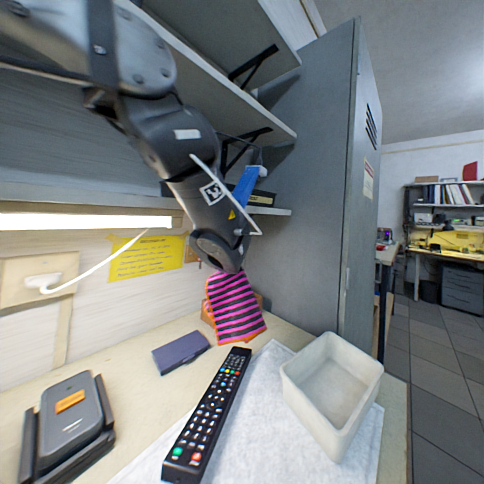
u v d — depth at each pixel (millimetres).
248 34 514
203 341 434
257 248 704
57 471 207
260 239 698
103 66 130
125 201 240
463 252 2453
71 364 365
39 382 325
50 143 345
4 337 312
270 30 498
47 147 342
